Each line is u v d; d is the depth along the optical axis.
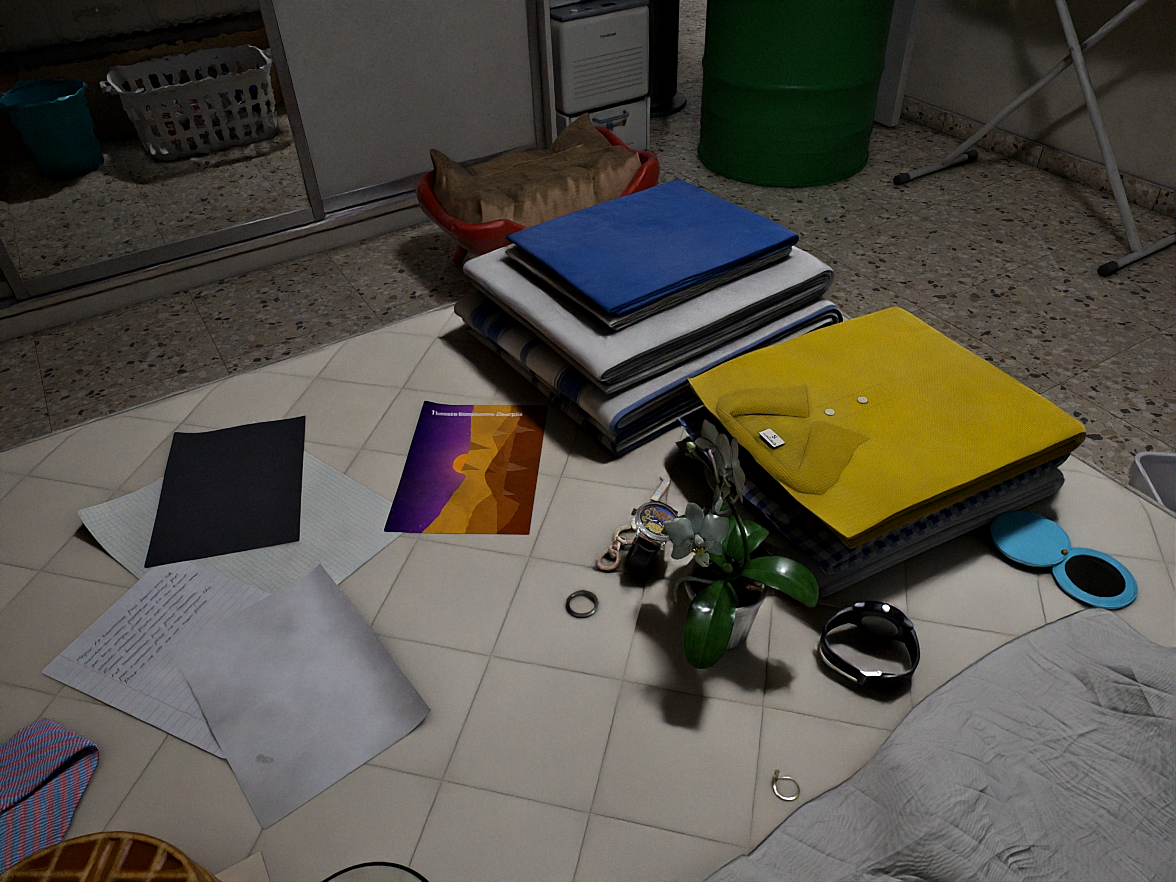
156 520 0.884
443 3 2.409
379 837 0.625
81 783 0.661
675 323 0.936
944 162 2.838
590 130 2.373
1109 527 0.833
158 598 0.804
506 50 2.579
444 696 0.714
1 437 1.935
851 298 2.262
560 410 1.005
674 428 0.972
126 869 0.539
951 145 3.025
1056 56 2.679
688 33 4.214
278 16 2.211
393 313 2.287
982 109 2.962
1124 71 2.525
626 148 2.374
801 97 2.624
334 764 0.670
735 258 0.975
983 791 0.611
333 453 0.960
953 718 0.658
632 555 0.787
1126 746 0.646
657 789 0.645
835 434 0.786
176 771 0.671
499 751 0.674
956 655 0.727
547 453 0.947
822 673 0.718
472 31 2.495
